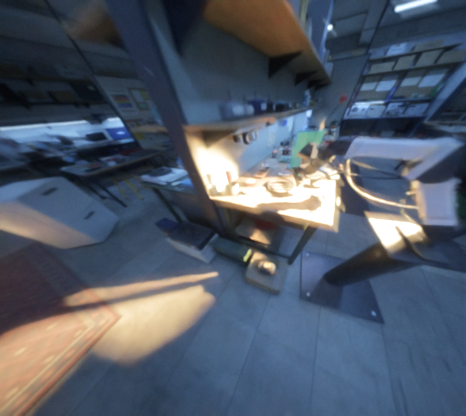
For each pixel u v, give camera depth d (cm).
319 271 112.0
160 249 143.9
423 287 98.5
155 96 47.3
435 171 34.1
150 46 36.6
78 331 92.0
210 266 124.0
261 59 80.4
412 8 238.4
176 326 90.7
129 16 33.7
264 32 56.2
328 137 197.9
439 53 277.8
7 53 222.0
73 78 266.2
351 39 320.1
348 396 64.6
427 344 76.1
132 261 134.4
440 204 39.2
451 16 258.2
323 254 125.5
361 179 235.1
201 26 45.7
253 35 57.7
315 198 67.9
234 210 123.0
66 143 165.1
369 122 411.4
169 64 41.5
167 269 124.7
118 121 365.0
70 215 131.7
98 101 306.3
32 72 240.0
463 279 100.8
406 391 64.6
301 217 63.5
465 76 264.1
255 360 75.9
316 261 119.3
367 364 72.0
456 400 61.8
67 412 66.7
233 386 69.4
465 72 267.8
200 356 78.7
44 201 115.5
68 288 116.5
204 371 74.1
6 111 236.9
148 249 145.1
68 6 171.8
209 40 49.6
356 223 153.6
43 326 95.7
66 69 259.2
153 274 121.7
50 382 74.6
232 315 93.3
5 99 222.3
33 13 168.3
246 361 75.9
